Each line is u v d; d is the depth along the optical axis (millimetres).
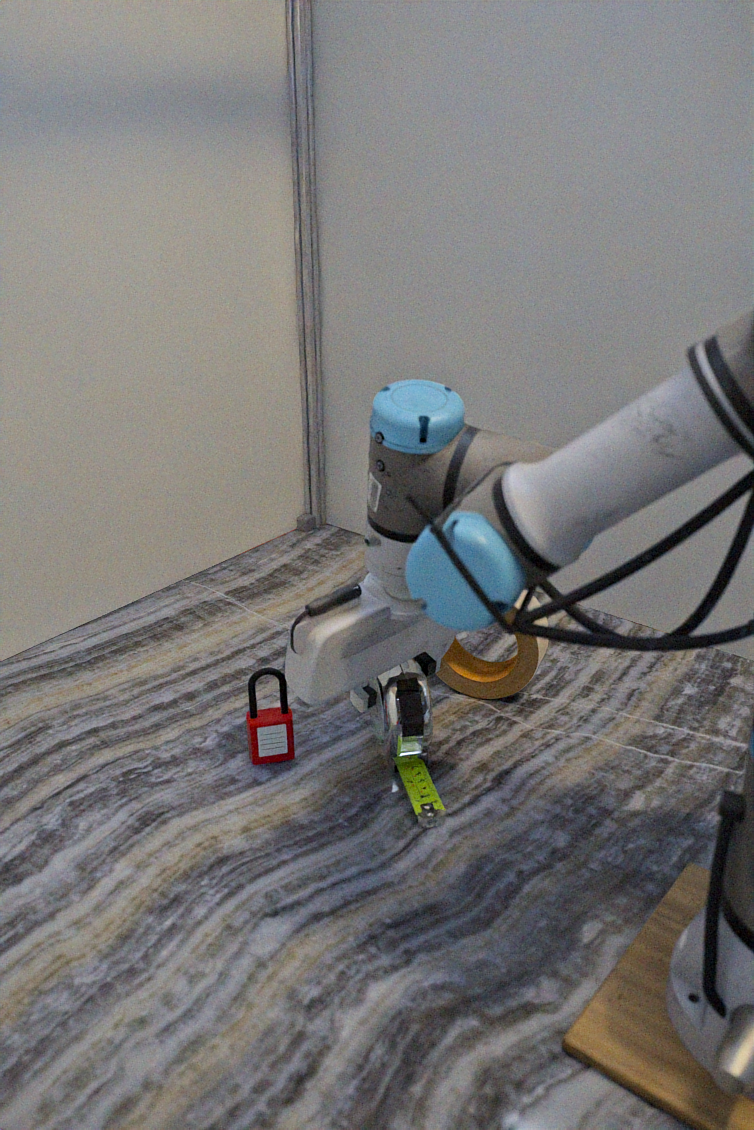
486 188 940
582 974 586
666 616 976
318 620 672
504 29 871
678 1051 524
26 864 677
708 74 773
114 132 878
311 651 673
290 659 698
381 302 1073
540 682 897
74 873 669
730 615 929
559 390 966
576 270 909
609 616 1016
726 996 500
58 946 608
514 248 943
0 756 795
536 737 817
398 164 996
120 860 682
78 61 830
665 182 826
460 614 503
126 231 918
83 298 901
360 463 1180
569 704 863
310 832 709
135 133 896
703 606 477
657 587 971
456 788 755
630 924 623
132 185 909
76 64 829
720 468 885
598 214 876
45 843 698
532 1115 501
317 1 989
